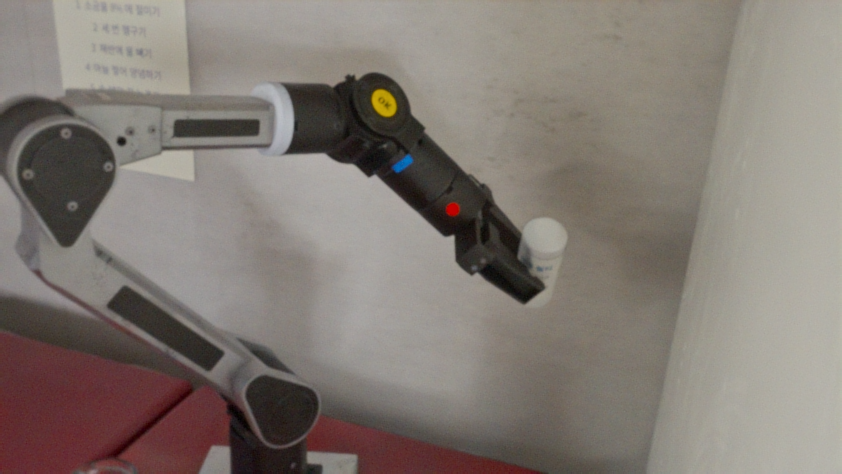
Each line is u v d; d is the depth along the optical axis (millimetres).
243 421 643
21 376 913
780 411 213
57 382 906
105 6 913
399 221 880
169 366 1084
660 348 825
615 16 726
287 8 836
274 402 616
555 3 740
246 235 960
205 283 1009
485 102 797
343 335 962
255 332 1009
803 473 177
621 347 840
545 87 771
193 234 988
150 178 980
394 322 929
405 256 893
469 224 649
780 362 225
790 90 296
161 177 974
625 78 742
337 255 924
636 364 841
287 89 566
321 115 577
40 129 436
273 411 617
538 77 770
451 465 801
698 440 395
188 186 964
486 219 708
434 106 818
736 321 333
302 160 895
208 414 863
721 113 643
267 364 653
